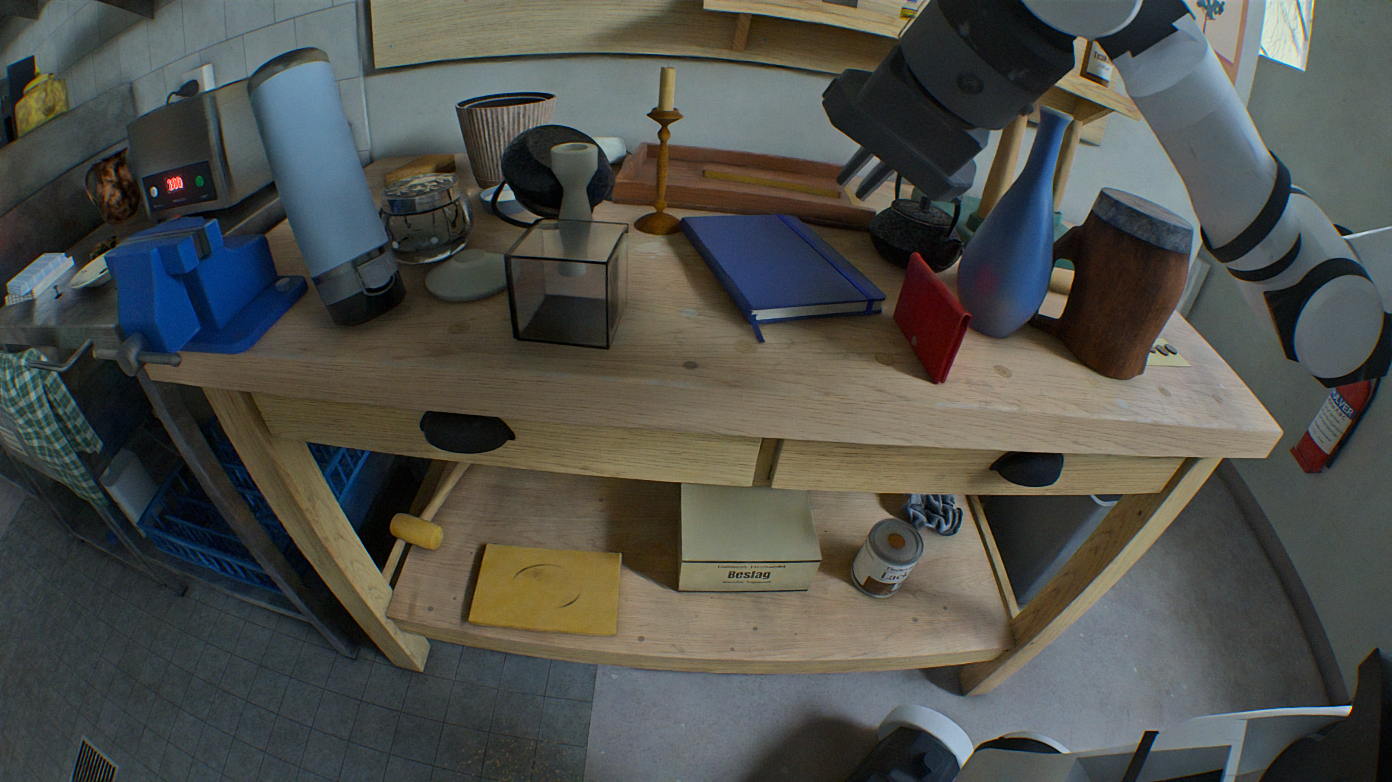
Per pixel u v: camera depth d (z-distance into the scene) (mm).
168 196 576
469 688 968
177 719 703
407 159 856
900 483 544
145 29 577
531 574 926
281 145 329
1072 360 475
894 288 549
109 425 788
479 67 782
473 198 682
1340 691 651
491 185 697
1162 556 1292
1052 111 357
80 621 754
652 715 973
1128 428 413
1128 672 998
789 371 418
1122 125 760
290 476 587
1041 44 202
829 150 873
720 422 419
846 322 483
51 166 486
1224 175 179
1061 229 760
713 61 783
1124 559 650
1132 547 630
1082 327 462
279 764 726
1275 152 1159
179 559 847
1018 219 416
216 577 844
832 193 744
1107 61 614
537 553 963
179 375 406
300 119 327
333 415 508
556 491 1106
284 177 343
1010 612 938
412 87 795
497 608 864
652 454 524
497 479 1115
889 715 879
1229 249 203
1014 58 214
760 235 580
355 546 752
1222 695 871
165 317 311
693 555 885
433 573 918
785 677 1055
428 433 492
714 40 744
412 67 770
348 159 372
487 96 699
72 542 923
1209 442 425
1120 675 996
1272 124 1133
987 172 869
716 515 955
